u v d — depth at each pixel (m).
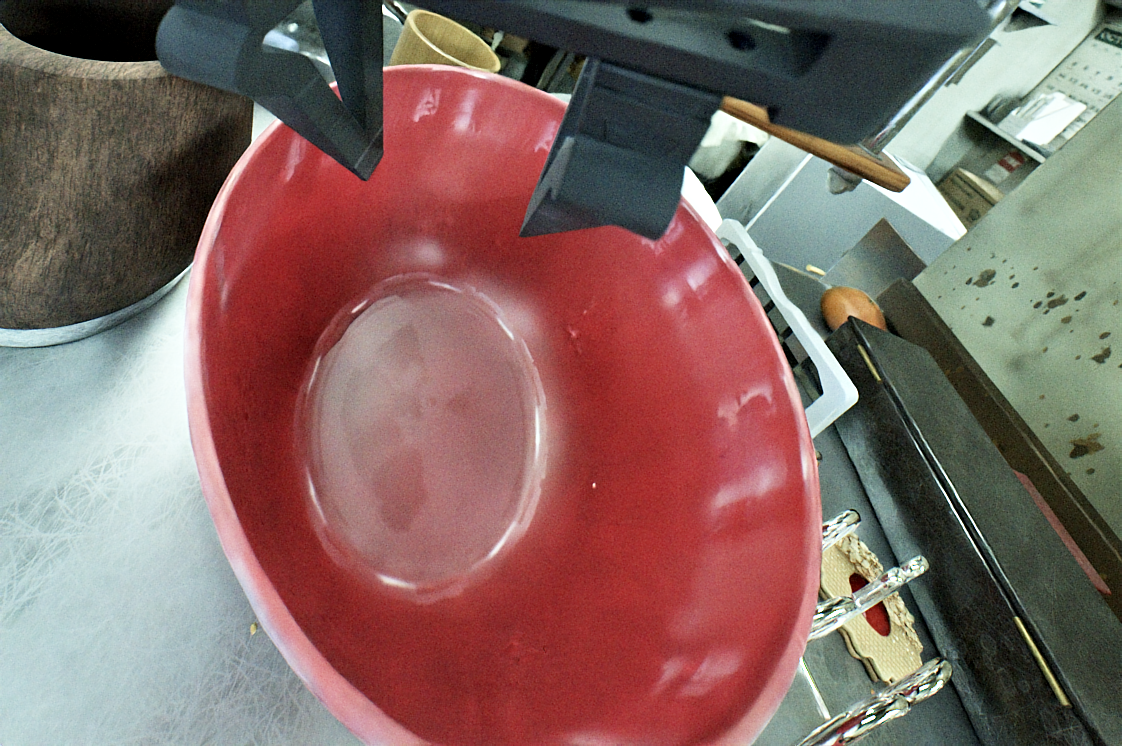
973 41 0.051
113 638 0.168
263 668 0.177
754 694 0.123
